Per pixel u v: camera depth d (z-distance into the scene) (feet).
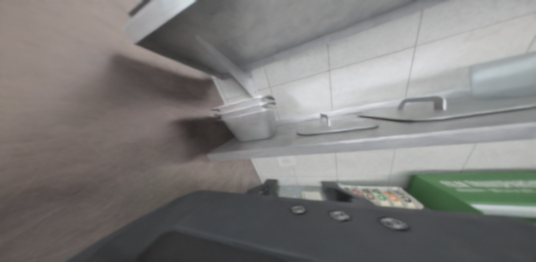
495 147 1.073
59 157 0.384
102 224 0.432
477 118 0.490
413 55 0.906
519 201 0.837
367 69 1.010
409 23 0.833
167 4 0.446
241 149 0.773
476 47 0.817
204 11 0.533
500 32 0.764
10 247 0.296
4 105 0.326
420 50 0.885
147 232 0.173
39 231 0.331
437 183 1.107
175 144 0.762
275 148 0.670
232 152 0.769
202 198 0.267
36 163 0.348
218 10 0.543
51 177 0.364
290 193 1.805
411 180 1.429
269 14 0.628
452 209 1.000
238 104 0.774
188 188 0.777
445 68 0.901
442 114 0.582
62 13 0.456
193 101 0.997
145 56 0.712
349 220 0.167
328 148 0.591
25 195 0.325
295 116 1.368
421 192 1.233
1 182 0.303
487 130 0.411
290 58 1.100
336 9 0.697
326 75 1.100
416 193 1.292
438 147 1.182
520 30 0.744
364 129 0.651
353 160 1.477
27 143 0.343
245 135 0.920
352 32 0.915
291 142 0.697
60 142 0.391
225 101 1.484
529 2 0.691
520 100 0.546
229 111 0.769
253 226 0.172
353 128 0.666
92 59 0.503
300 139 0.717
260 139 0.938
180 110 0.856
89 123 0.457
